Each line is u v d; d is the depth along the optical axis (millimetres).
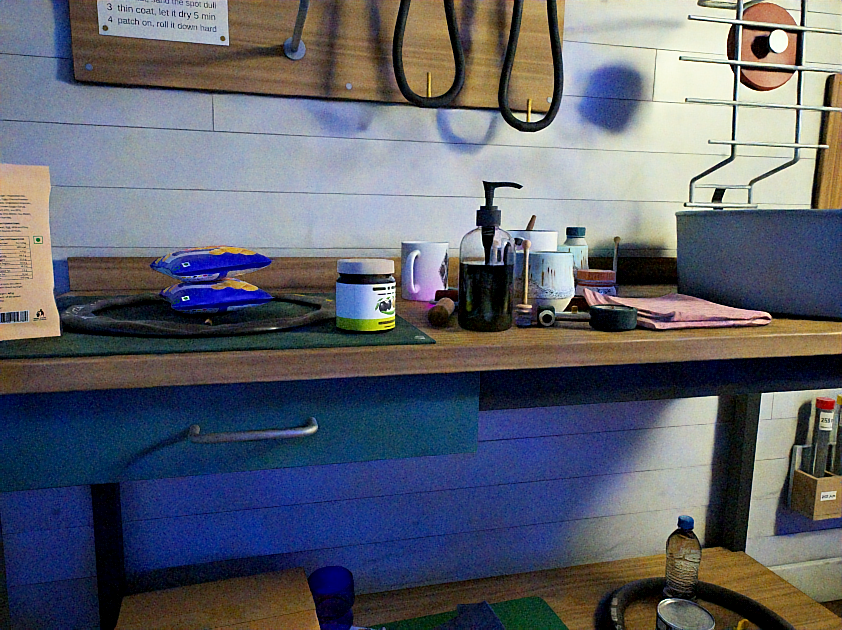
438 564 1402
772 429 1577
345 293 693
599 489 1477
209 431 646
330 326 750
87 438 618
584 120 1319
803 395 1585
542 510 1447
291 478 1284
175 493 1230
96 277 1107
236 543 1277
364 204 1232
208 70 1107
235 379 611
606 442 1461
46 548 1186
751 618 1272
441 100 1117
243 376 612
